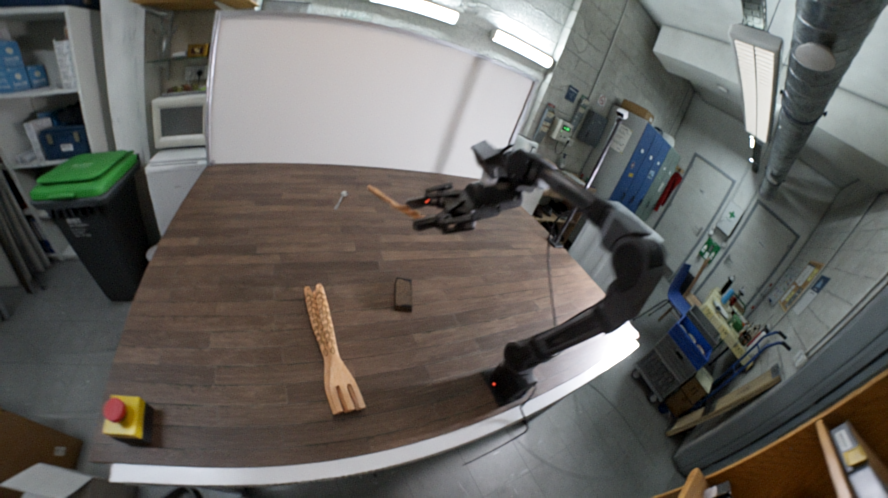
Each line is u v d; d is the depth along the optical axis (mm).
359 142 1159
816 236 1336
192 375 331
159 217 894
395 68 995
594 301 958
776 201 1976
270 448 312
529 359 458
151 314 357
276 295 561
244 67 707
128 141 760
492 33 1645
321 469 324
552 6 1616
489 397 541
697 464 1007
